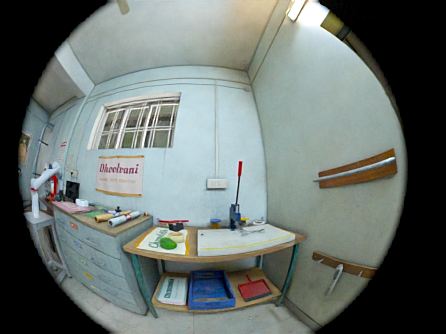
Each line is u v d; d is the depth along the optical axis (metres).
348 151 0.347
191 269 0.992
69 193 0.774
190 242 0.690
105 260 0.378
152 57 1.244
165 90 1.386
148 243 0.574
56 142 0.970
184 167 1.211
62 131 1.039
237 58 1.393
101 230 0.420
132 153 1.174
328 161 0.499
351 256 0.181
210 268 1.016
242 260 1.068
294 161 0.832
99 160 1.093
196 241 0.714
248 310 0.488
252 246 0.546
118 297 0.297
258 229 0.827
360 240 0.172
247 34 0.922
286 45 0.595
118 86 1.345
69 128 1.012
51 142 0.927
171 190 1.152
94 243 0.365
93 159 1.086
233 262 1.055
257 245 0.550
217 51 1.281
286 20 0.378
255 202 1.218
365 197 0.219
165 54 1.247
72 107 1.163
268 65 1.005
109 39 0.561
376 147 0.160
